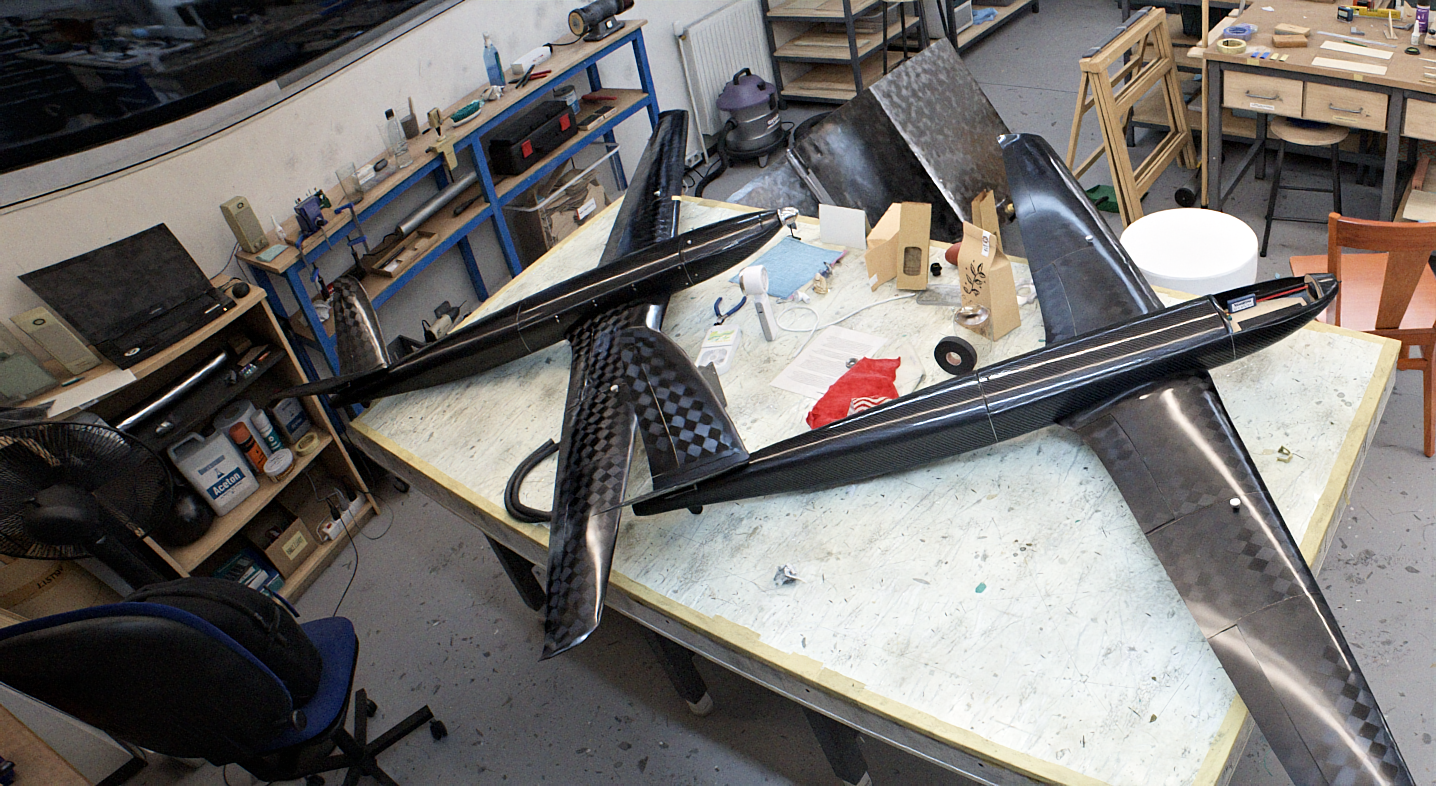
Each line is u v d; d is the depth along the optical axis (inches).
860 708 62.36
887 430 72.92
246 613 63.80
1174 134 180.61
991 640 65.19
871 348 88.89
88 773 79.63
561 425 81.75
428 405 84.43
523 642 103.51
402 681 97.28
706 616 66.20
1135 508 67.50
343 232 102.85
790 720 97.93
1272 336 77.56
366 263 118.21
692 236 87.92
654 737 95.32
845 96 205.13
